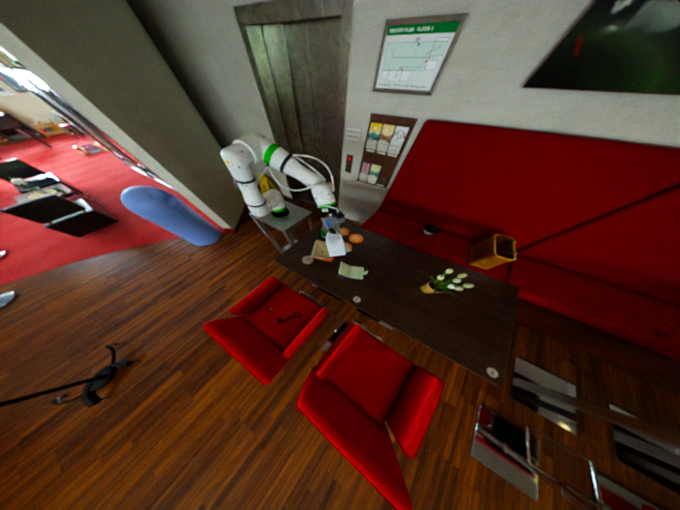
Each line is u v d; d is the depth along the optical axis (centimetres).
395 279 88.3
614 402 124.8
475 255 126.8
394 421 65.1
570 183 89.9
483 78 82.0
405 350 148.7
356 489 102.9
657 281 101.9
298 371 140.8
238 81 153.7
